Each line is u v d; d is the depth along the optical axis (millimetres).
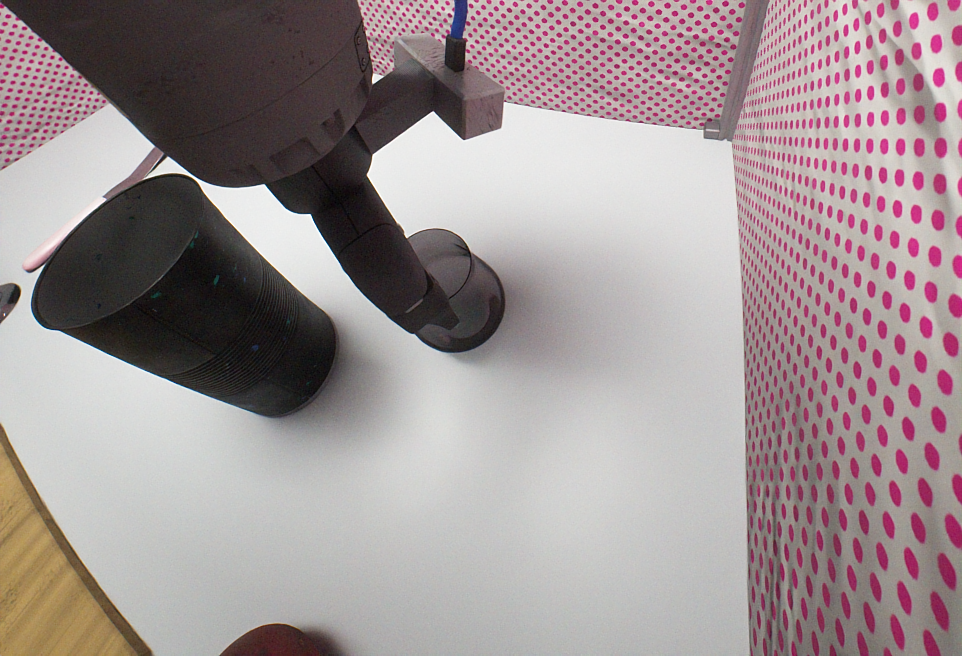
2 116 256
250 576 82
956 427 57
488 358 237
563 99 518
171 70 69
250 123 89
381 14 519
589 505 146
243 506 109
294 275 268
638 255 335
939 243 91
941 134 105
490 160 442
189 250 123
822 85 221
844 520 75
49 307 78
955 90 102
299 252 291
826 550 74
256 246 283
